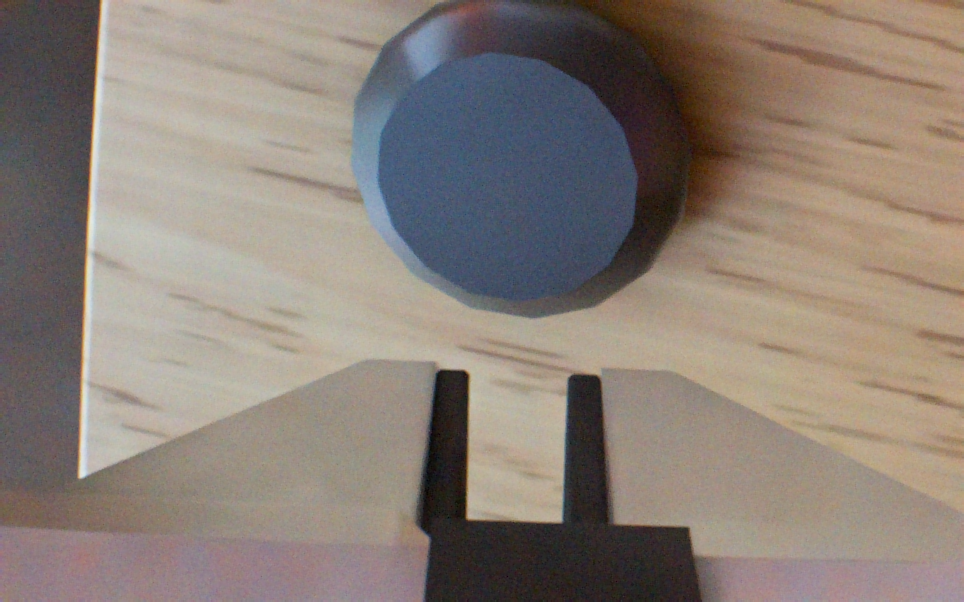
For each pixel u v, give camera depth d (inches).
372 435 5.25
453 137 8.02
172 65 8.38
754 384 8.72
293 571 3.66
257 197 8.56
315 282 8.68
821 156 8.36
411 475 5.02
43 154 33.44
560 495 8.96
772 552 4.48
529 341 8.71
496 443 8.89
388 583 3.66
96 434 9.00
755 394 8.74
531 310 8.33
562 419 8.83
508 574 3.62
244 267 8.67
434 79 7.94
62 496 4.37
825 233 8.47
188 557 3.66
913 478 8.83
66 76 35.81
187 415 8.94
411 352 8.76
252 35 8.31
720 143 8.36
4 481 26.34
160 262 8.69
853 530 4.59
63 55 36.44
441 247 8.18
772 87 8.27
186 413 8.94
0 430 27.20
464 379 5.79
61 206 32.22
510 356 8.74
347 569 3.69
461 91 7.95
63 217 31.96
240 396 8.89
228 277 8.69
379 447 5.17
